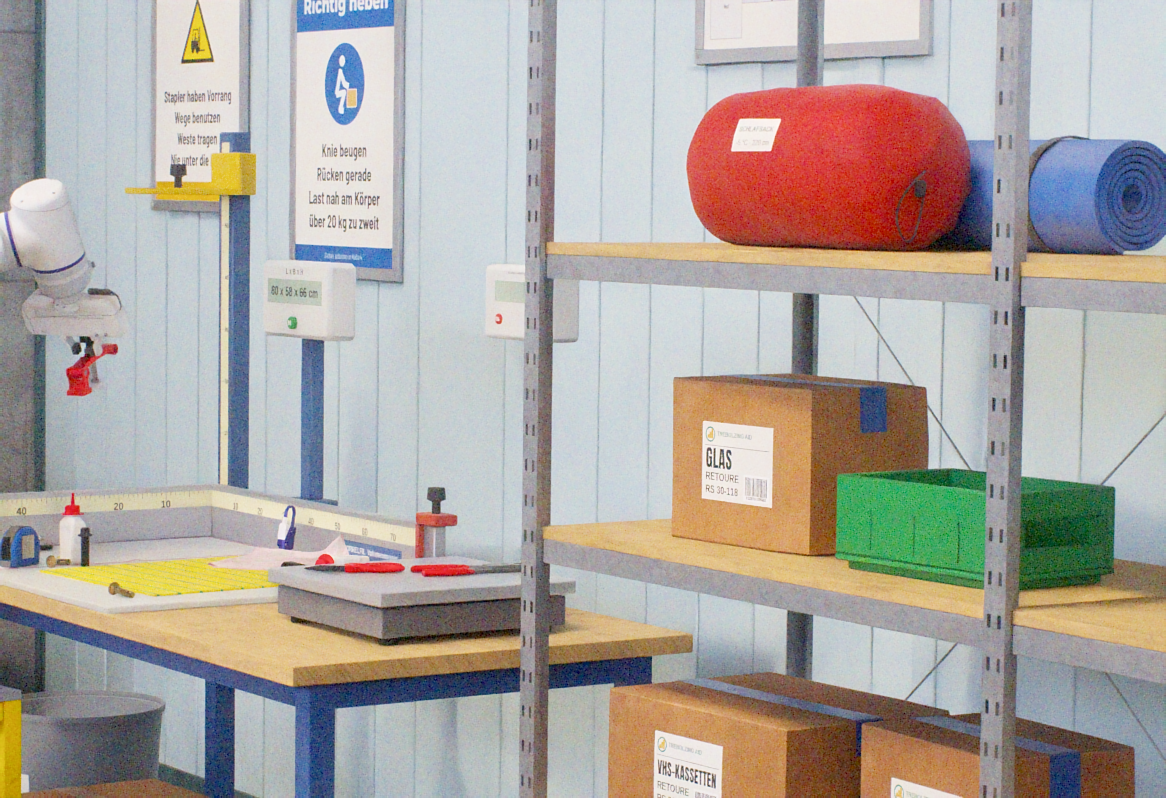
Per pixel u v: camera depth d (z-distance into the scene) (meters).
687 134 5.692
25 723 6.364
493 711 6.299
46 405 8.052
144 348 7.572
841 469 4.206
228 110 7.146
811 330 4.781
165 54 7.400
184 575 5.566
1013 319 3.656
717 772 4.288
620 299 5.895
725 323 5.624
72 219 5.606
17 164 8.012
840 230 4.165
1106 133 4.801
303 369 5.944
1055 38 4.888
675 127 5.733
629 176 5.859
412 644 4.884
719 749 4.284
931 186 4.140
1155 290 3.475
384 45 6.560
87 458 7.858
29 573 5.595
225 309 6.190
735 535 4.304
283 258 6.981
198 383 7.337
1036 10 4.922
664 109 5.760
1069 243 4.114
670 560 4.260
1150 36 4.716
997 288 3.674
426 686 4.820
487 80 6.258
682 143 5.716
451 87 6.372
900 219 4.127
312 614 5.030
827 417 4.187
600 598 5.981
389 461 6.623
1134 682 4.786
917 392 4.283
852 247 4.193
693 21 5.667
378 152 6.593
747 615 5.586
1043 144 4.158
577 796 6.056
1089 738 4.012
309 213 6.847
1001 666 3.688
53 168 7.974
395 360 6.589
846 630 5.363
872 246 4.163
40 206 5.549
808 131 4.172
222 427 6.216
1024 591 3.866
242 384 6.192
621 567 4.355
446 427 6.428
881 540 4.003
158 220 7.476
